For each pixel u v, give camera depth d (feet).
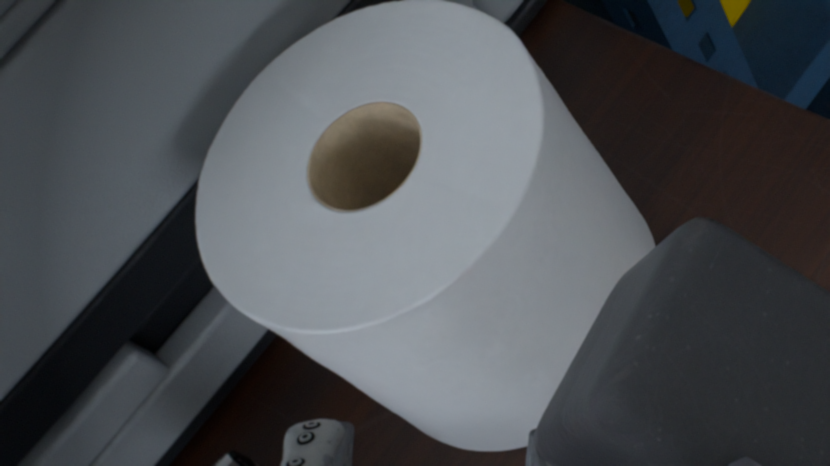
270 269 1.228
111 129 1.338
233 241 1.262
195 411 1.587
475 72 1.255
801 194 1.495
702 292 0.374
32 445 1.447
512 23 1.732
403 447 1.526
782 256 1.466
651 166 1.589
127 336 1.473
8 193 1.287
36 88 1.259
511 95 1.224
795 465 0.366
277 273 1.223
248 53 1.421
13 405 1.404
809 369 0.378
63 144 1.306
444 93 1.256
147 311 1.478
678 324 0.368
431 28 1.304
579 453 0.390
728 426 0.363
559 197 1.227
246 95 1.352
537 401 1.376
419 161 1.227
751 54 2.641
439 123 1.240
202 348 1.548
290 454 0.816
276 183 1.278
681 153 1.582
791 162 1.520
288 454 0.818
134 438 1.534
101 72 1.301
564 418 0.385
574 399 0.381
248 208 1.275
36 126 1.276
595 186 1.320
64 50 1.263
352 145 1.324
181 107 1.388
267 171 1.290
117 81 1.318
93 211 1.366
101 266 1.404
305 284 1.205
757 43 2.648
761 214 1.501
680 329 0.368
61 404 1.450
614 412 0.356
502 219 1.159
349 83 1.308
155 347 1.559
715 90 1.609
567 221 1.249
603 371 0.364
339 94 1.306
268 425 1.611
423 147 1.233
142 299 1.465
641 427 0.356
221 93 1.418
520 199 1.164
